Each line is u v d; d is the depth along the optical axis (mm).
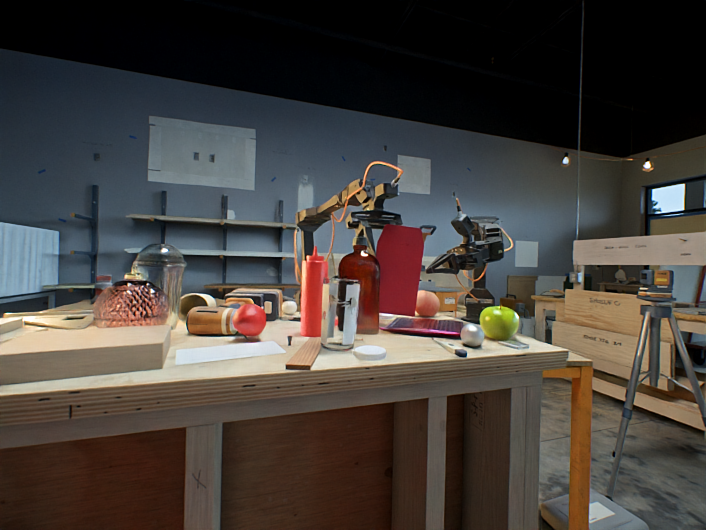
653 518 1432
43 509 504
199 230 4052
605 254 3210
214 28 4088
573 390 973
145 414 423
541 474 1721
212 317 648
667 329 2290
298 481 626
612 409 2545
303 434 629
